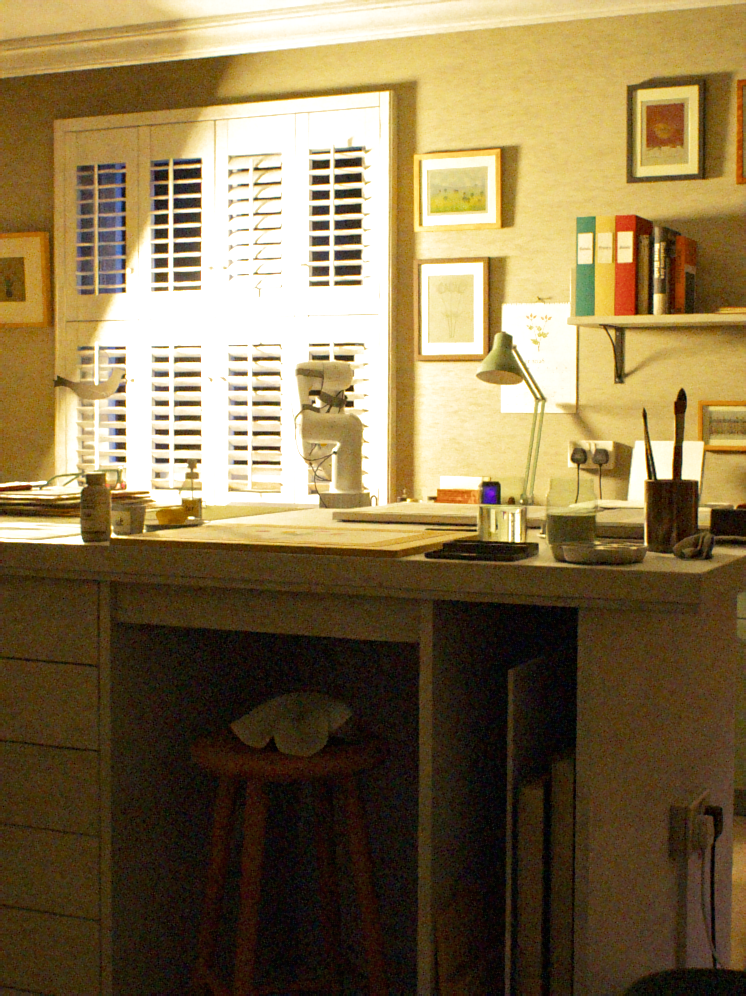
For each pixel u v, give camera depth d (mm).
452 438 5279
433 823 2292
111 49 5362
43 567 2509
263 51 5505
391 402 5319
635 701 2387
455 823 2371
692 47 4893
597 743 2212
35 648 2557
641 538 2630
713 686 2867
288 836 3066
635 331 5007
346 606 2348
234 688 2861
